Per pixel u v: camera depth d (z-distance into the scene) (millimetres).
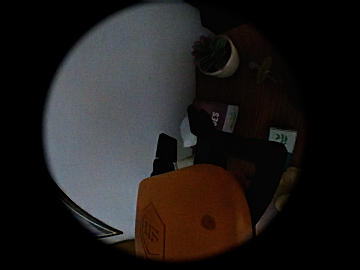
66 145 104
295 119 53
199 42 90
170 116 238
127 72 146
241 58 103
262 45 59
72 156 116
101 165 165
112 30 84
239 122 147
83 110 117
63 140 97
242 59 102
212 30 187
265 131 102
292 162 57
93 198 159
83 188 138
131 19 89
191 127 67
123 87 153
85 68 92
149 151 234
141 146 217
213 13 109
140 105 186
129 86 159
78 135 120
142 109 191
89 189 150
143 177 247
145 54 149
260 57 73
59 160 92
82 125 122
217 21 135
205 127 57
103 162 167
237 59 86
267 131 99
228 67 94
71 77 79
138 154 218
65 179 102
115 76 135
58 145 89
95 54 92
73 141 114
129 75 150
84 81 101
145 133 213
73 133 112
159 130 233
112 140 171
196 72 216
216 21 136
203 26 170
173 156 112
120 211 230
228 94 155
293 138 51
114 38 97
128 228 289
